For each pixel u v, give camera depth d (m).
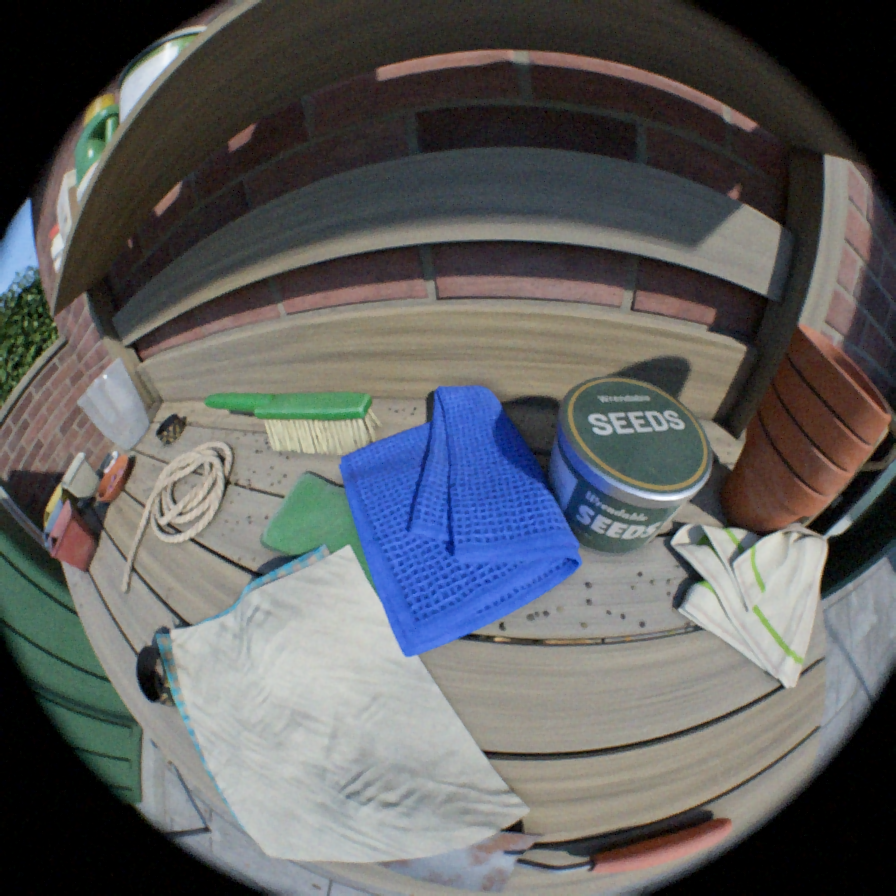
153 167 0.080
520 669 0.155
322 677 0.144
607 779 0.077
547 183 0.171
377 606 0.183
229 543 0.234
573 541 0.191
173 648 0.132
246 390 0.414
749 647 0.109
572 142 0.157
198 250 0.229
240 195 0.210
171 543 0.227
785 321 0.158
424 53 0.086
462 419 0.302
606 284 0.257
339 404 0.281
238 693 0.126
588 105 0.122
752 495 0.162
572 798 0.072
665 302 0.250
